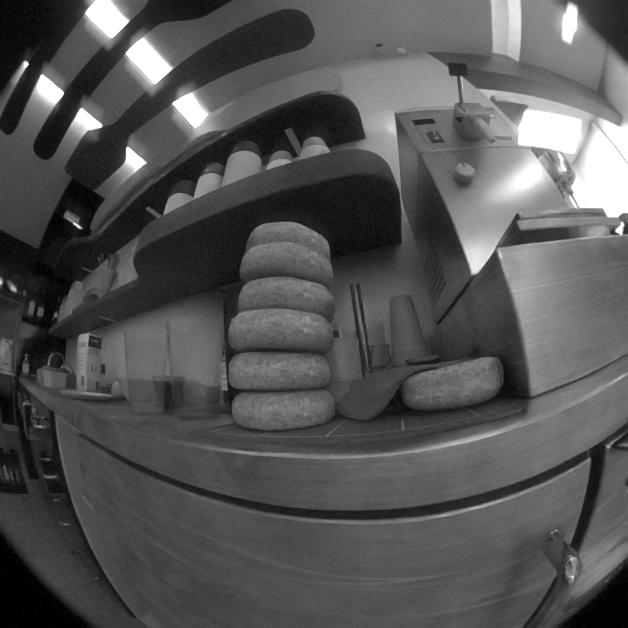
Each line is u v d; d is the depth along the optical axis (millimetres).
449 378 152
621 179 888
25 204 1160
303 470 117
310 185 410
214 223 472
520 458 84
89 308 865
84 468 188
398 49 1038
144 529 136
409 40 962
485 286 192
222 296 871
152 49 680
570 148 1476
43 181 1128
